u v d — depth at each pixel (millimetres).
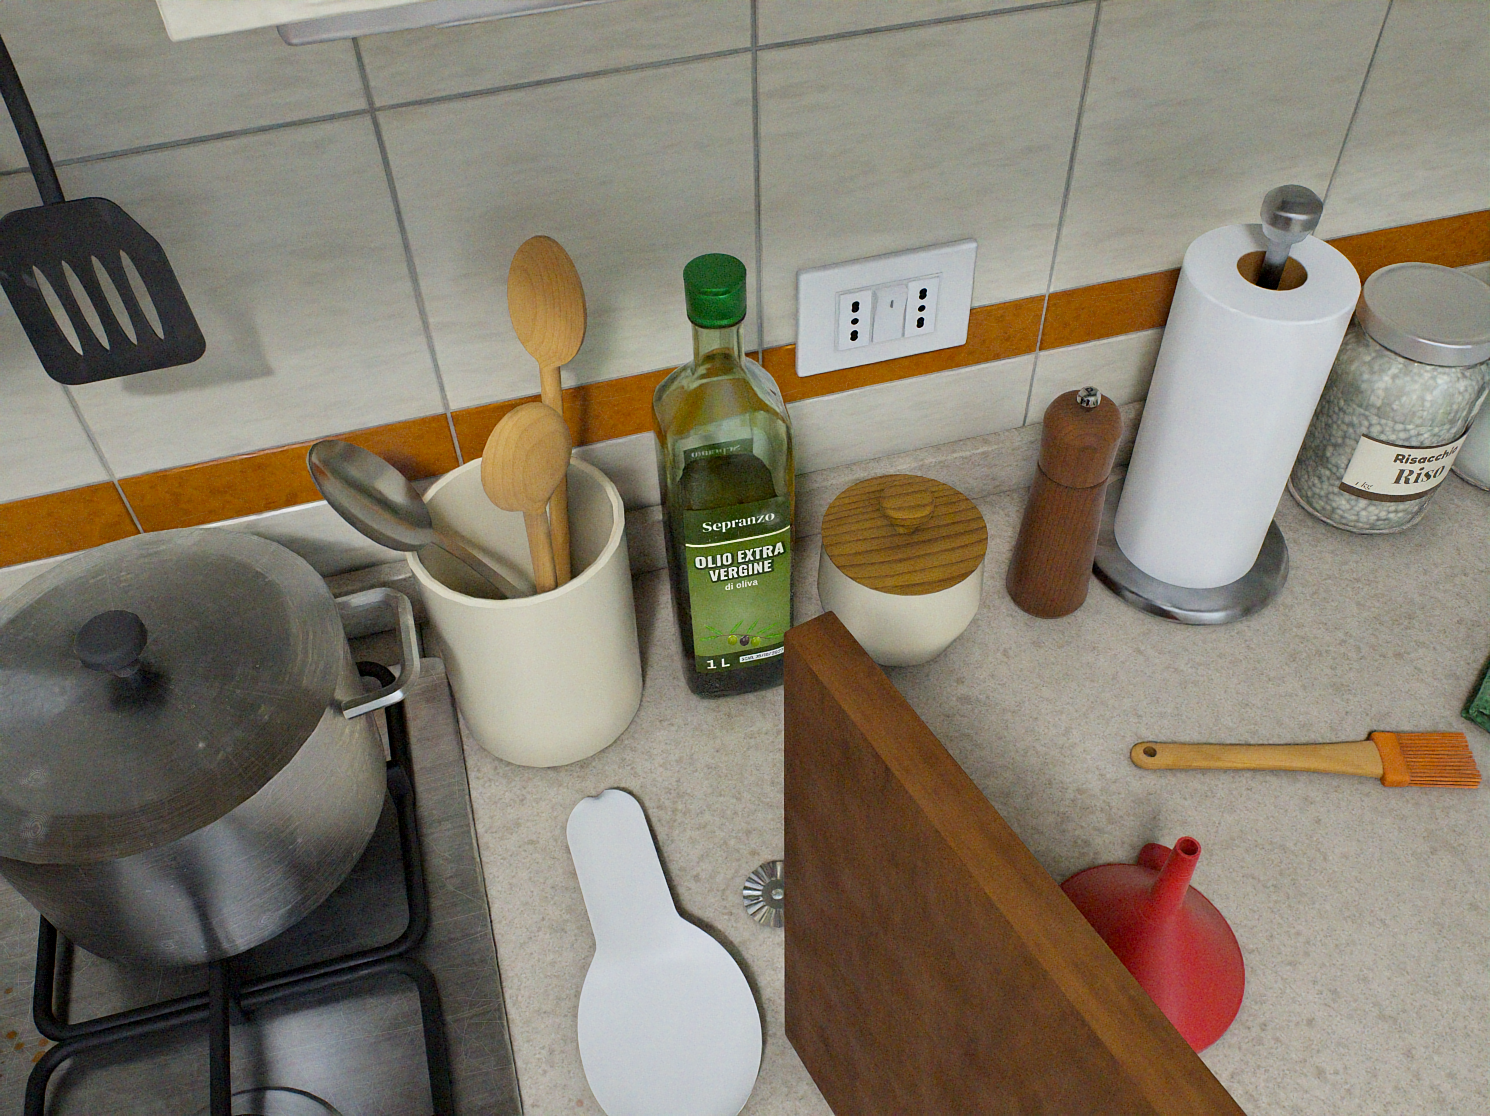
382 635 878
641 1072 666
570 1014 694
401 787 760
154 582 677
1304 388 744
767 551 735
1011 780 787
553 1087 667
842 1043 580
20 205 621
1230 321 719
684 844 763
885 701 412
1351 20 759
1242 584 872
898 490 793
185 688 627
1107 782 784
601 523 773
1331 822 760
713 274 630
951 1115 477
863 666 422
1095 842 756
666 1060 670
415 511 720
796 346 817
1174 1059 331
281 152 640
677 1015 685
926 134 736
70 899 603
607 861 749
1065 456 769
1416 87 809
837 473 902
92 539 779
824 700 422
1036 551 834
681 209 728
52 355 612
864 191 753
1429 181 872
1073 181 789
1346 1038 672
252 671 635
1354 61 781
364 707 647
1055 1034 360
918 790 389
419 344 744
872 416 888
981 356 875
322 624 660
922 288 804
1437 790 772
